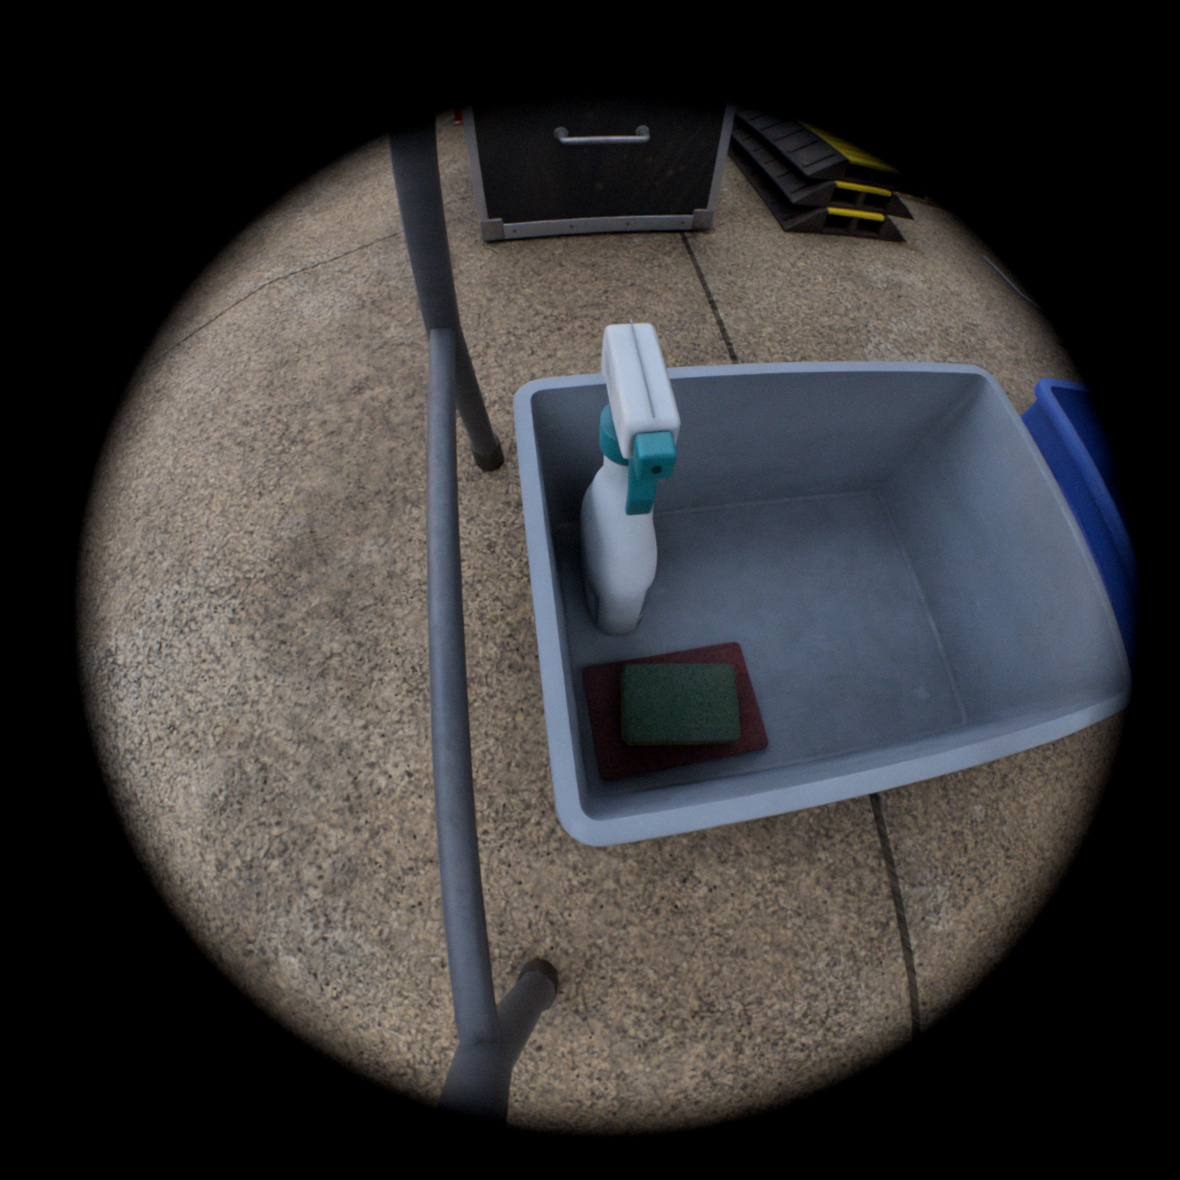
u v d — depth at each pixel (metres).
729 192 0.735
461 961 0.171
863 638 0.442
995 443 0.345
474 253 0.642
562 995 0.334
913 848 0.378
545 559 0.266
